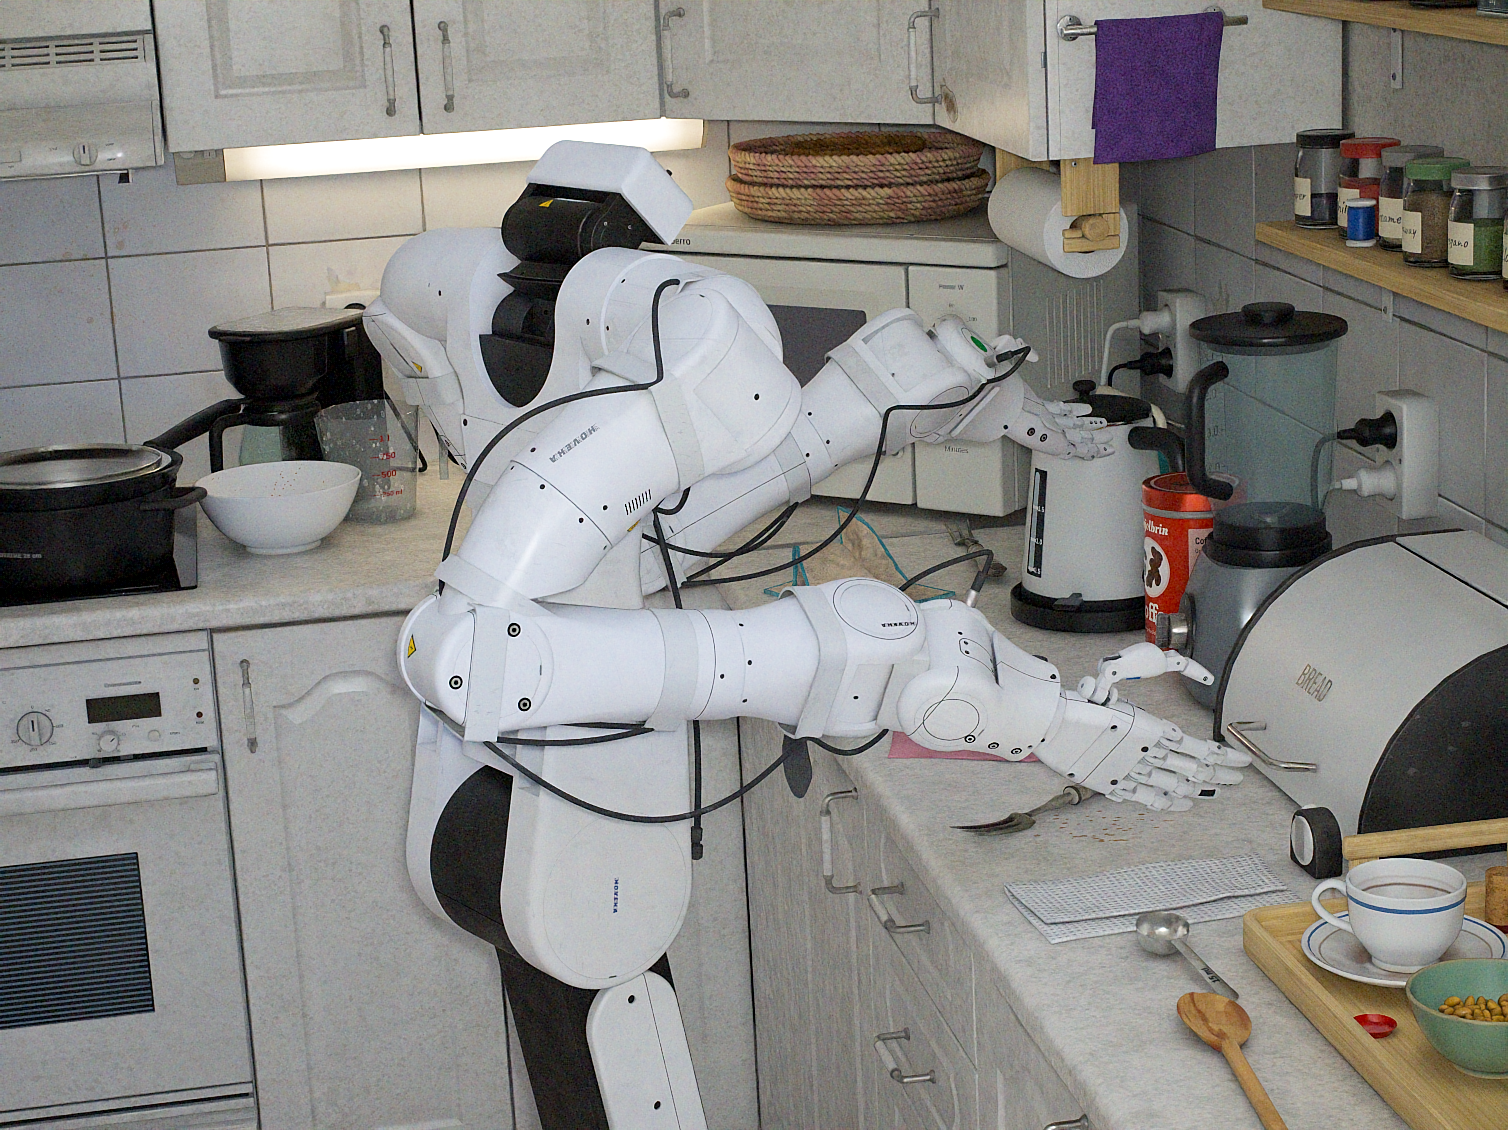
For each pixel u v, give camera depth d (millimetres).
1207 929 2189
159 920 3383
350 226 3831
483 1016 3486
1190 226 3498
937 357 2612
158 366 3829
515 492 2007
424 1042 3481
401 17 3455
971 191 3538
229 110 3445
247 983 3425
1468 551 2536
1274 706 2493
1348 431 2843
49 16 3383
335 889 3415
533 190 2294
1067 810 2460
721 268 3554
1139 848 2363
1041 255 3094
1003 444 3393
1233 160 3327
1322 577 2563
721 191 3909
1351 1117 1869
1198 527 2815
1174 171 3537
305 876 3406
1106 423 2899
